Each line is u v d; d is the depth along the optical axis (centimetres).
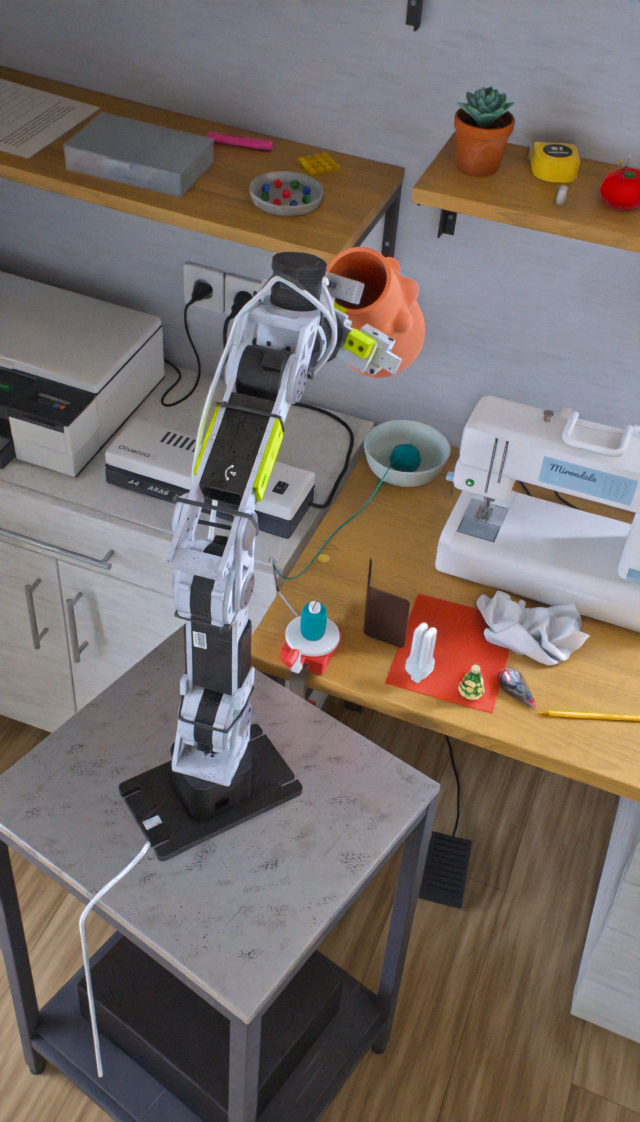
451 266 197.5
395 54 179.8
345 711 264.2
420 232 195.8
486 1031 214.0
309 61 185.4
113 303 229.7
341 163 189.5
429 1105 204.4
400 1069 208.3
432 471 199.9
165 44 192.7
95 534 201.0
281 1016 187.4
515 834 243.5
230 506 197.0
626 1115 205.7
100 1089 190.3
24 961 181.1
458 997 218.0
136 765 159.0
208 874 147.8
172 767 149.1
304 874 148.5
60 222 222.4
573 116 175.8
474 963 222.9
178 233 213.9
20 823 151.8
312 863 149.6
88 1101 202.1
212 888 146.4
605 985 202.1
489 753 258.0
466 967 222.2
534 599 185.7
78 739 161.6
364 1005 200.0
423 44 177.4
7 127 190.3
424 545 194.9
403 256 199.7
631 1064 211.7
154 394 224.4
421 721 170.2
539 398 207.1
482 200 167.9
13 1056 206.8
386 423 208.5
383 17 177.3
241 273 214.1
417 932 226.6
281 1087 190.0
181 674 170.9
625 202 164.8
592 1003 206.9
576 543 185.7
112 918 145.2
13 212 225.2
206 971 138.8
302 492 195.7
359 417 224.5
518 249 191.3
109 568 199.2
